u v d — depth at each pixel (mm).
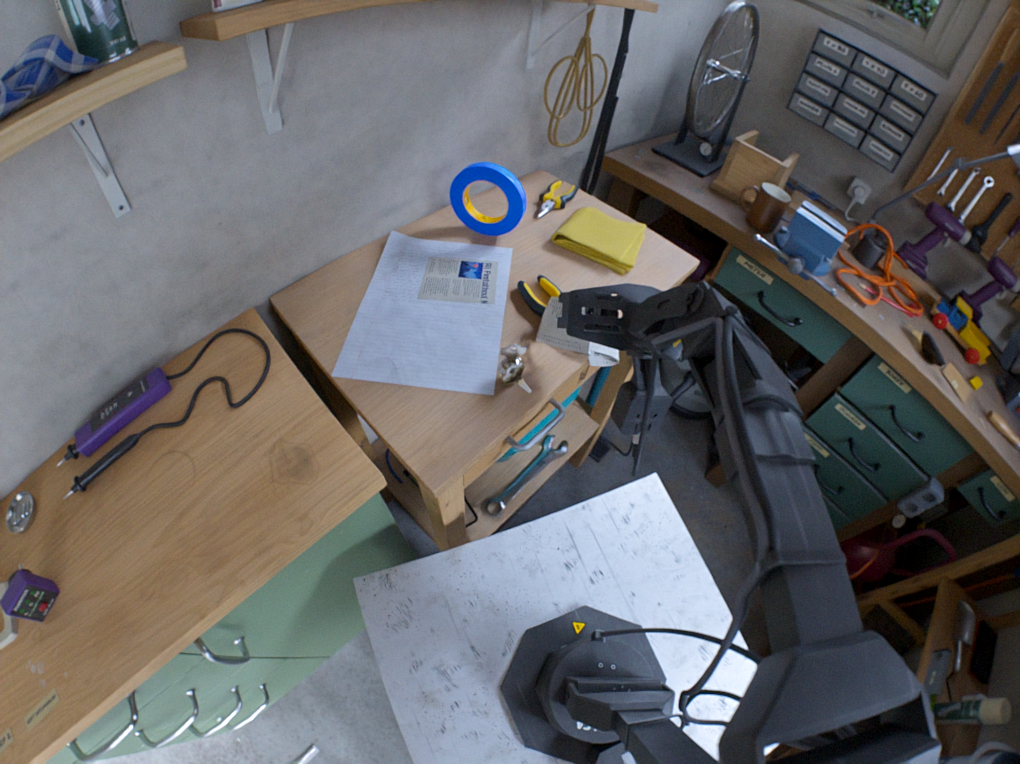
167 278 416
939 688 516
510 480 1067
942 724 478
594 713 301
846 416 889
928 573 799
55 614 259
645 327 327
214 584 338
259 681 635
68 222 268
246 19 190
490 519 1002
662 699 304
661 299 321
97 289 339
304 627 640
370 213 625
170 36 240
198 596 326
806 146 1036
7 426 289
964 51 510
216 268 470
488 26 517
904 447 789
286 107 403
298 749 815
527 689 438
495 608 503
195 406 450
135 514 357
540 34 595
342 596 689
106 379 405
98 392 402
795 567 151
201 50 276
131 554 330
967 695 516
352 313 565
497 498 1025
